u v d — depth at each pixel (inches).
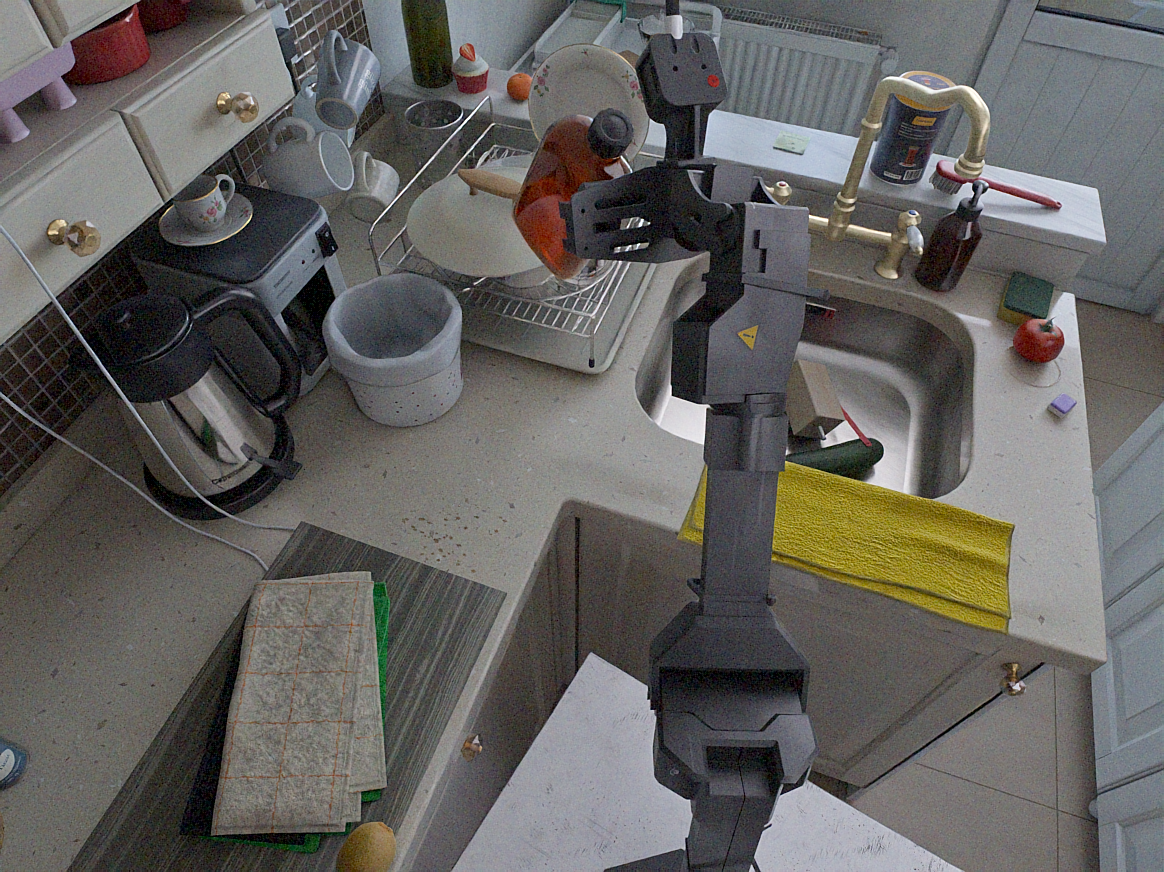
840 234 45.87
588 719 33.61
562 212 19.48
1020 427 39.31
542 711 56.48
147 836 26.52
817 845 30.44
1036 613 32.62
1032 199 44.89
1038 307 43.46
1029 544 34.84
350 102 37.19
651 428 38.96
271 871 25.94
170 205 37.91
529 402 39.97
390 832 25.81
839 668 42.38
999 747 62.57
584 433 38.70
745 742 17.05
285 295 35.59
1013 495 36.58
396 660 30.89
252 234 35.33
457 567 33.79
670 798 31.56
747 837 17.76
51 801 27.27
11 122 23.78
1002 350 42.92
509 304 44.53
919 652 38.10
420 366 34.84
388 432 38.58
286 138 44.92
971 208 41.84
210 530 34.79
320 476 36.80
